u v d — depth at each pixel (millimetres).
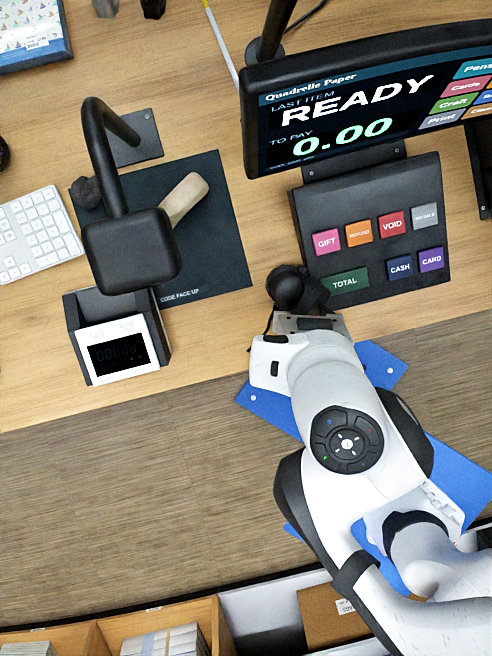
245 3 803
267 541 2050
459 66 530
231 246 882
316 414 504
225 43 816
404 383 1920
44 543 2030
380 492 560
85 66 819
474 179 867
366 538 1131
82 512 2004
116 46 813
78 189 817
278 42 712
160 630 1987
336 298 884
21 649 1960
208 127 843
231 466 1977
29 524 2010
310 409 512
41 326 908
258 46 772
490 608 468
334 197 815
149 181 856
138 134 835
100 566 2057
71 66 818
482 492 1115
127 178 854
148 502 2001
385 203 825
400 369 1895
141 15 804
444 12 809
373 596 526
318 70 487
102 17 797
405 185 816
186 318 910
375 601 522
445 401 1939
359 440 495
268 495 2007
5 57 765
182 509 2011
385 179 810
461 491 1113
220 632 1815
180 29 810
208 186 860
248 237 882
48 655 1943
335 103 554
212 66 823
